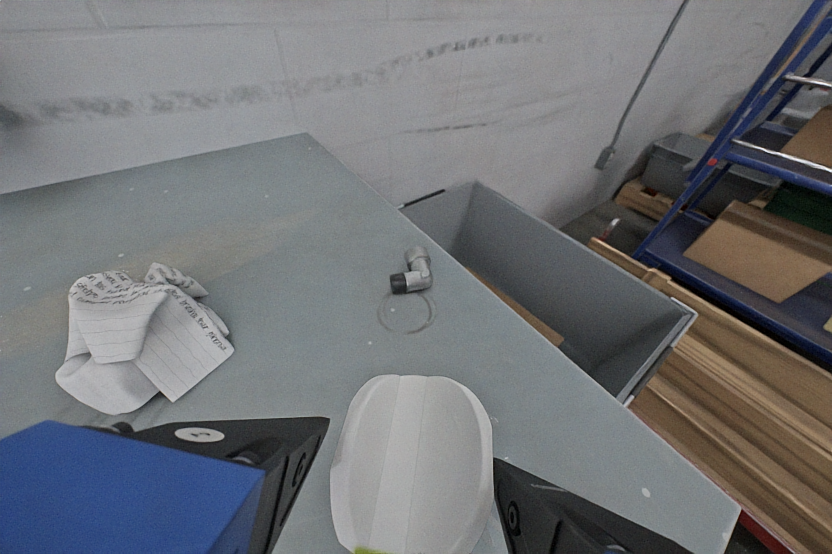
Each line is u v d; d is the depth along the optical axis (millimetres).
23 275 287
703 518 181
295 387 224
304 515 173
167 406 211
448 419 112
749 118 940
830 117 960
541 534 74
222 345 235
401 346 253
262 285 292
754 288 1234
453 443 104
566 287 739
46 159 382
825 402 510
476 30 644
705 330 611
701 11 1214
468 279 311
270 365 236
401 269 317
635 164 1960
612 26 921
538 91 897
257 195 401
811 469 560
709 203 1734
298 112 529
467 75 702
